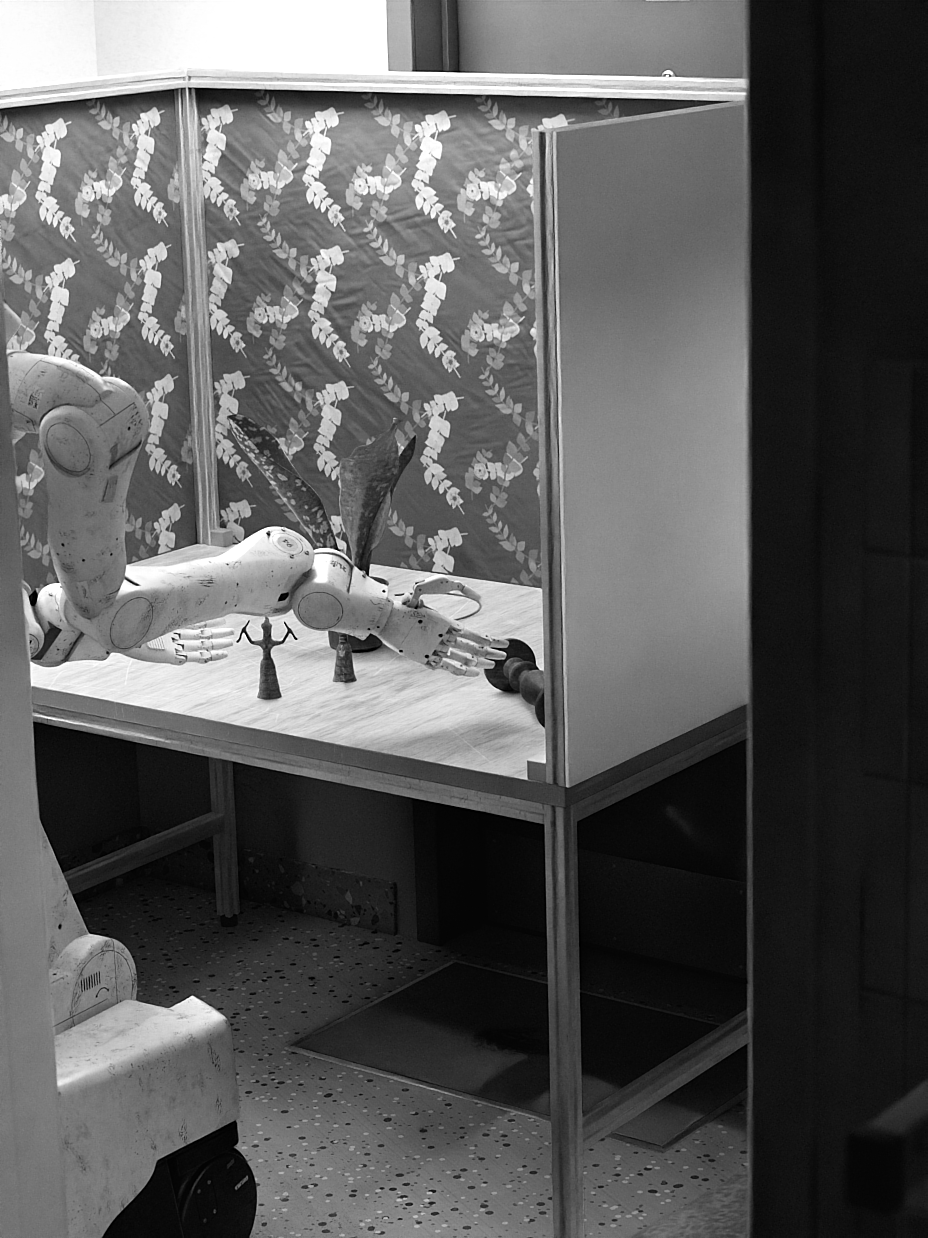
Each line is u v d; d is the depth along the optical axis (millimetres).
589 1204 4028
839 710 1913
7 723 2566
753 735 1944
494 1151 4206
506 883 5045
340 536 4838
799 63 1807
